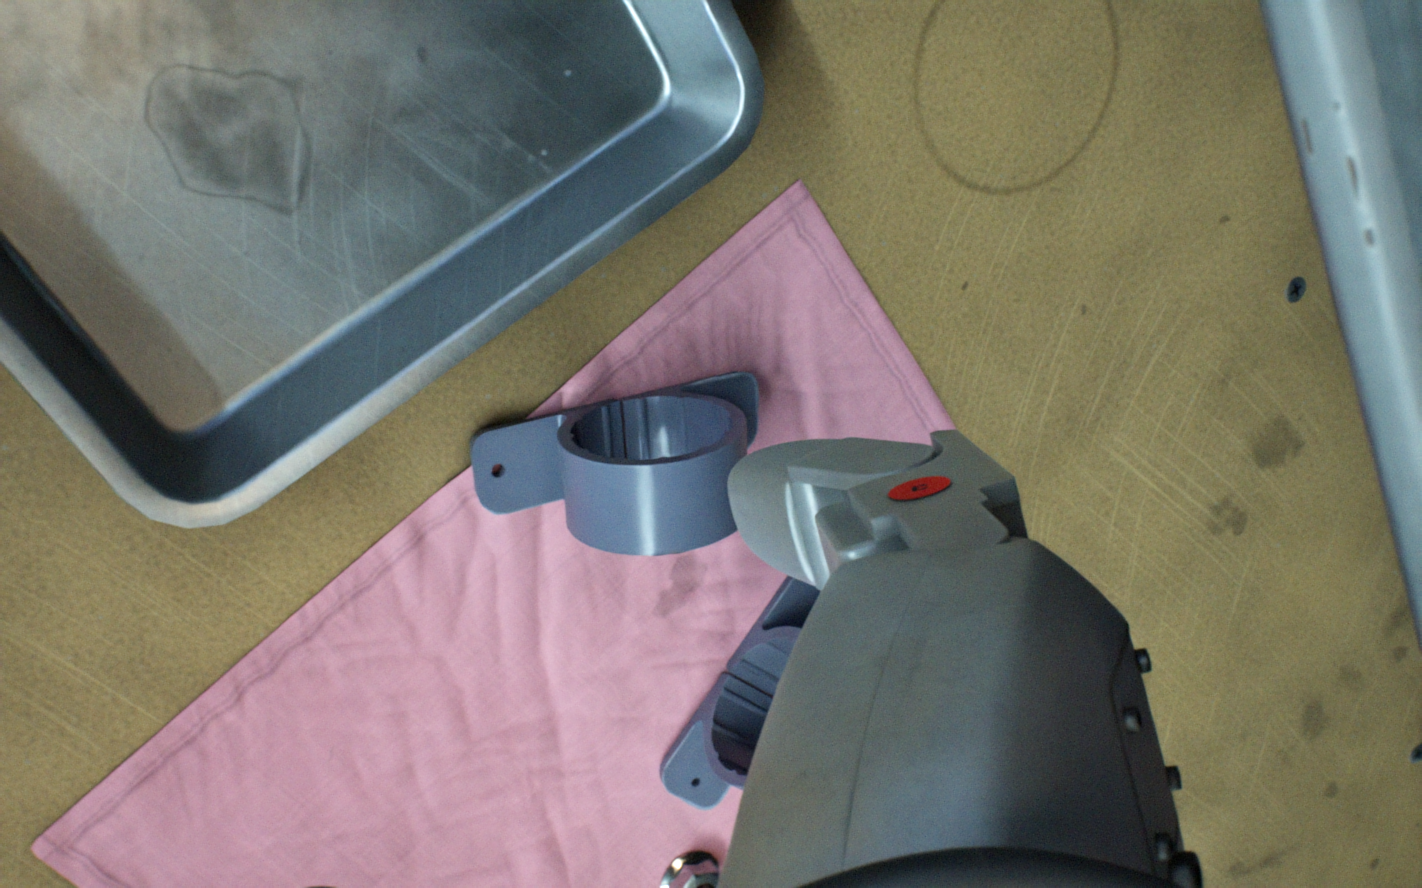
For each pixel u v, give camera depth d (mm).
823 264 534
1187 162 593
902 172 538
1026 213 567
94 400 412
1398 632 745
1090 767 163
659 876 587
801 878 150
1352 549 710
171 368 444
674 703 564
